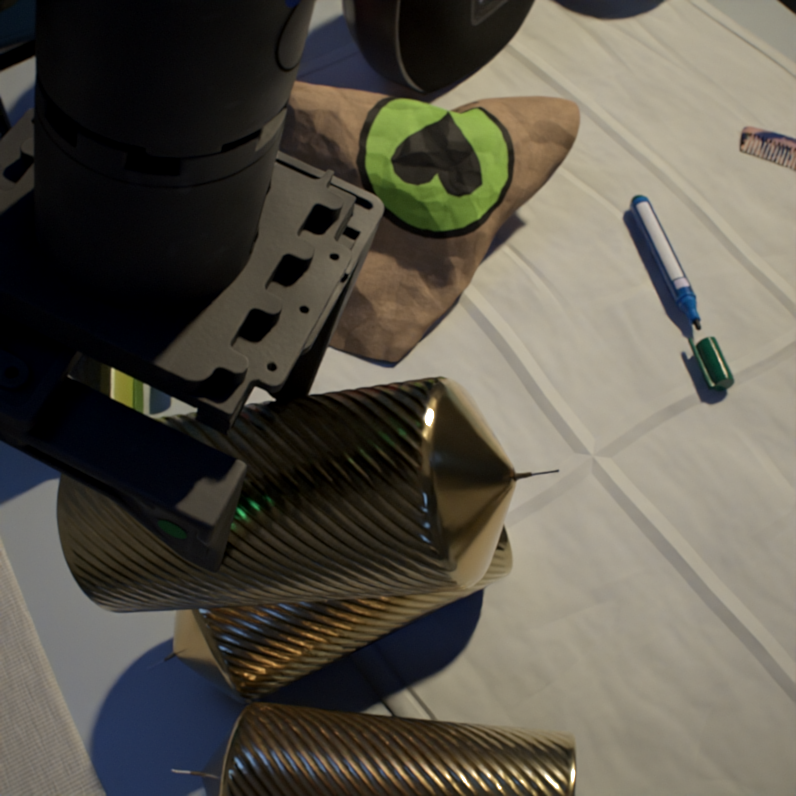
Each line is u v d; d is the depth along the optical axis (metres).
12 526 0.547
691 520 0.526
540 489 0.541
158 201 0.227
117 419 0.273
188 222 0.236
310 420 0.336
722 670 0.485
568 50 0.714
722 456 0.544
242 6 0.186
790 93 0.685
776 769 0.459
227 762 0.413
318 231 0.293
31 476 0.562
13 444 0.287
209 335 0.263
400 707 0.487
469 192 0.574
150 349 0.257
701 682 0.483
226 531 0.304
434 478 0.313
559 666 0.492
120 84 0.199
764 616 0.498
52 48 0.202
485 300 0.604
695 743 0.469
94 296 0.259
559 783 0.398
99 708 0.495
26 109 0.717
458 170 0.569
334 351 0.591
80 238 0.243
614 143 0.664
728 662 0.487
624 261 0.614
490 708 0.484
